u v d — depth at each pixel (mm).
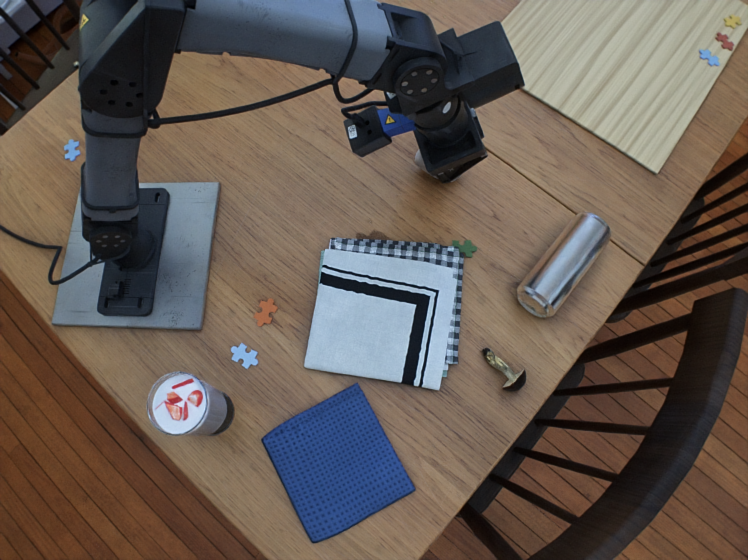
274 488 638
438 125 571
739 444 1346
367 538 619
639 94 796
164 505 1332
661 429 577
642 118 782
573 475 1337
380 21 438
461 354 684
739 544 1267
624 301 926
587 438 1364
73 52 1229
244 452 652
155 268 709
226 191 762
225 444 655
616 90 798
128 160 498
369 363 666
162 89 399
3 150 796
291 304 709
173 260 721
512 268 718
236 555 1293
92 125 435
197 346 694
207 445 655
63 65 1217
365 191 757
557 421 854
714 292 1478
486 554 1284
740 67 820
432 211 746
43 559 1289
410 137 783
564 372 674
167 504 1332
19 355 1459
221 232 743
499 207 746
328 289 696
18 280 727
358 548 615
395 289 695
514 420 658
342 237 737
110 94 389
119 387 678
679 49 824
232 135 791
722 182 992
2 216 759
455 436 653
